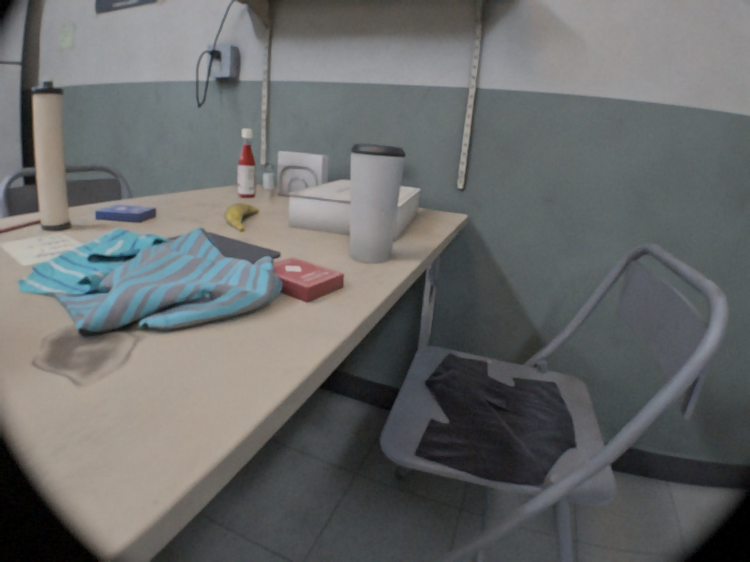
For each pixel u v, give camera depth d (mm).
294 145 1267
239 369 300
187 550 758
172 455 208
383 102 1138
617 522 913
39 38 1674
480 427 641
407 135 1132
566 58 953
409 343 1260
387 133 1152
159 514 170
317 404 1330
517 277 1101
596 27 914
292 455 1093
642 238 970
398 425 645
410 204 871
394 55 1101
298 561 780
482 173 1080
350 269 554
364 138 1180
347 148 1205
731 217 884
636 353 1024
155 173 1513
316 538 843
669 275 961
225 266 447
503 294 1124
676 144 902
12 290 370
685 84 869
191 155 1428
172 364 295
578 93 960
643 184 946
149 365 289
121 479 184
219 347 327
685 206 920
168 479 191
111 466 191
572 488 486
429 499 985
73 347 293
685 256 940
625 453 1078
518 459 573
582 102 960
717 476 987
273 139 1291
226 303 363
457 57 1044
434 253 708
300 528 864
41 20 1650
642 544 835
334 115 1199
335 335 368
